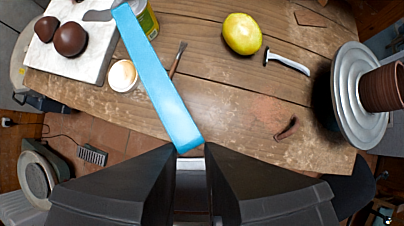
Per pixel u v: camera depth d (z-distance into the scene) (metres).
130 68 0.332
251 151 0.316
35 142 1.008
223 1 0.372
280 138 0.299
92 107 0.359
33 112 1.078
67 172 0.962
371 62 0.206
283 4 0.359
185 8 0.376
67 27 0.287
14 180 0.853
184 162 0.945
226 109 0.333
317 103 0.306
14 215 0.581
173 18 0.374
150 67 0.122
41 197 0.768
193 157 0.983
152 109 0.346
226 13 0.366
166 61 0.359
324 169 0.289
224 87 0.340
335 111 0.211
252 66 0.341
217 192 0.058
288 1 0.359
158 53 0.363
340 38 0.331
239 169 0.052
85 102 0.362
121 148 1.140
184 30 0.367
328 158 0.292
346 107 0.202
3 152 0.767
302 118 0.314
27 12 0.772
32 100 0.739
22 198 0.781
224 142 0.323
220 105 0.335
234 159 0.066
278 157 0.308
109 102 0.356
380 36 1.055
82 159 1.151
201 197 0.810
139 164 0.061
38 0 0.781
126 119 0.347
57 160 0.954
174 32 0.368
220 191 0.052
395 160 0.616
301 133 0.310
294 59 0.335
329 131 0.302
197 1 0.377
